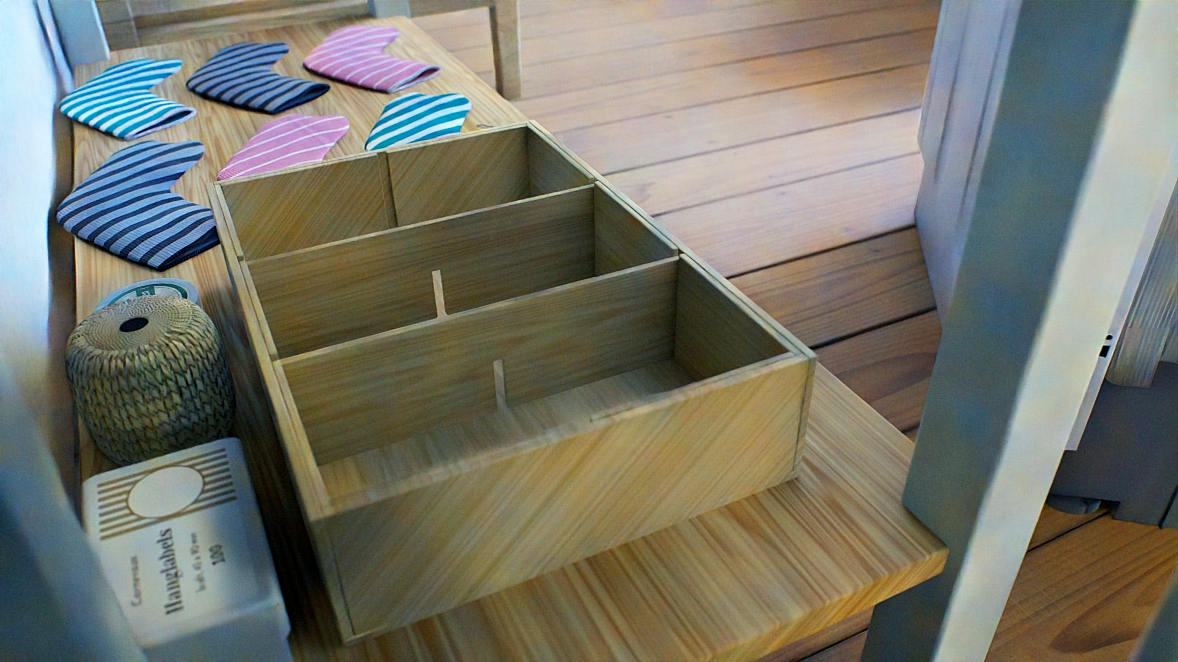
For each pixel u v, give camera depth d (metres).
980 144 0.834
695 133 1.349
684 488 0.419
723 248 1.059
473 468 0.355
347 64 0.981
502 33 1.416
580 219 0.581
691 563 0.410
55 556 0.212
